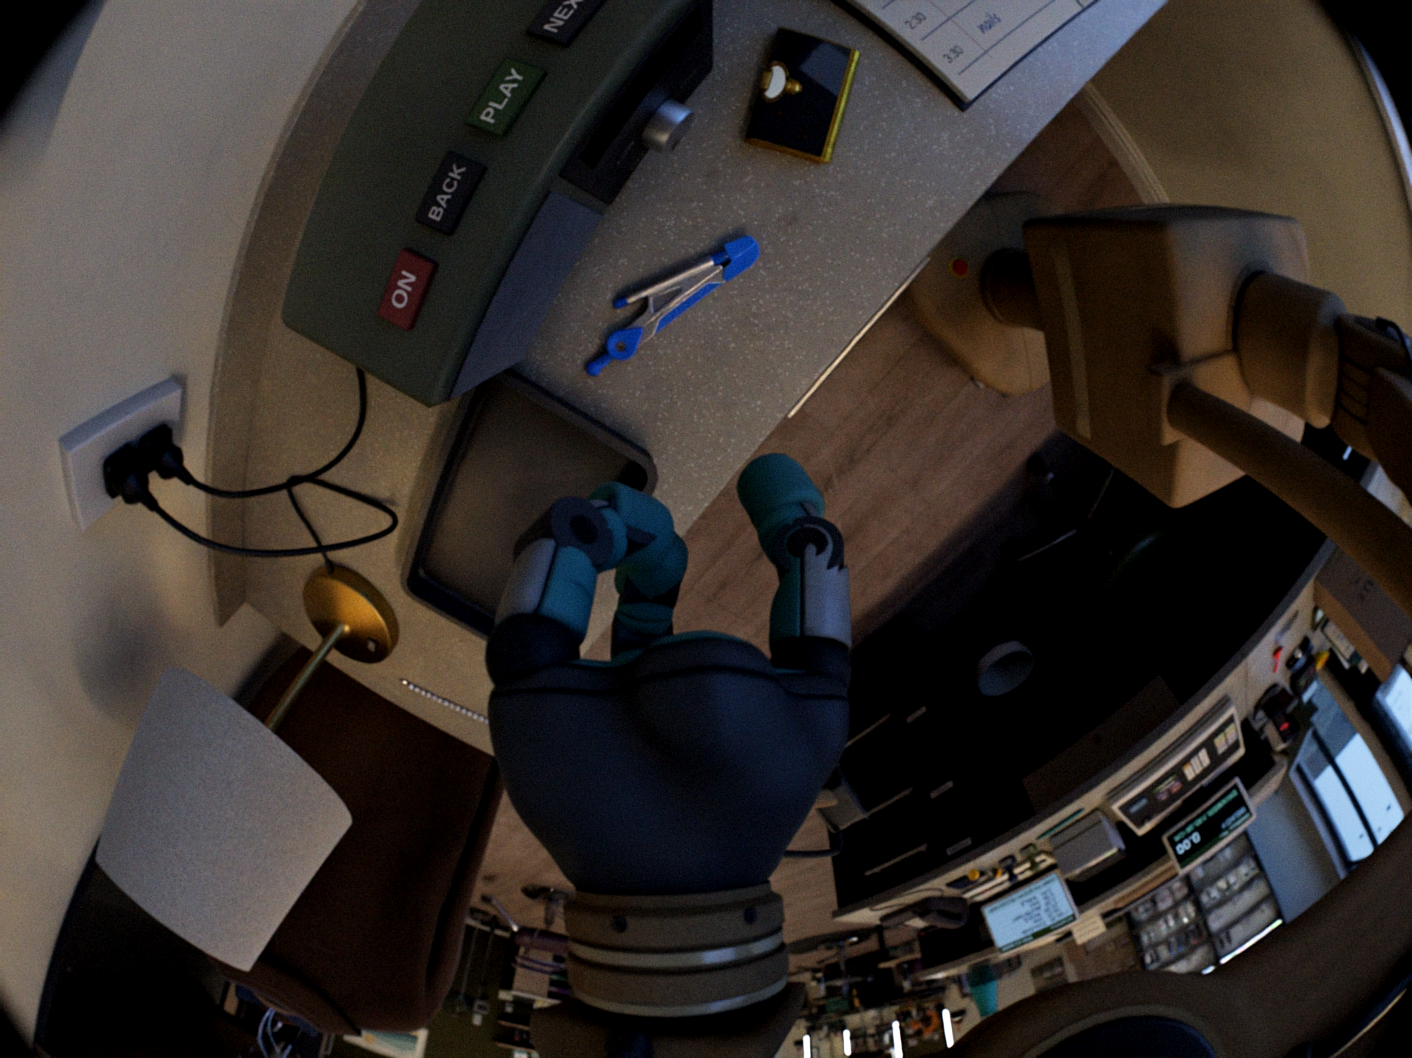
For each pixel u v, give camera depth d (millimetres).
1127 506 1334
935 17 158
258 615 550
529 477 375
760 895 101
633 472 373
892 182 248
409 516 399
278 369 312
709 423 353
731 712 94
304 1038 963
